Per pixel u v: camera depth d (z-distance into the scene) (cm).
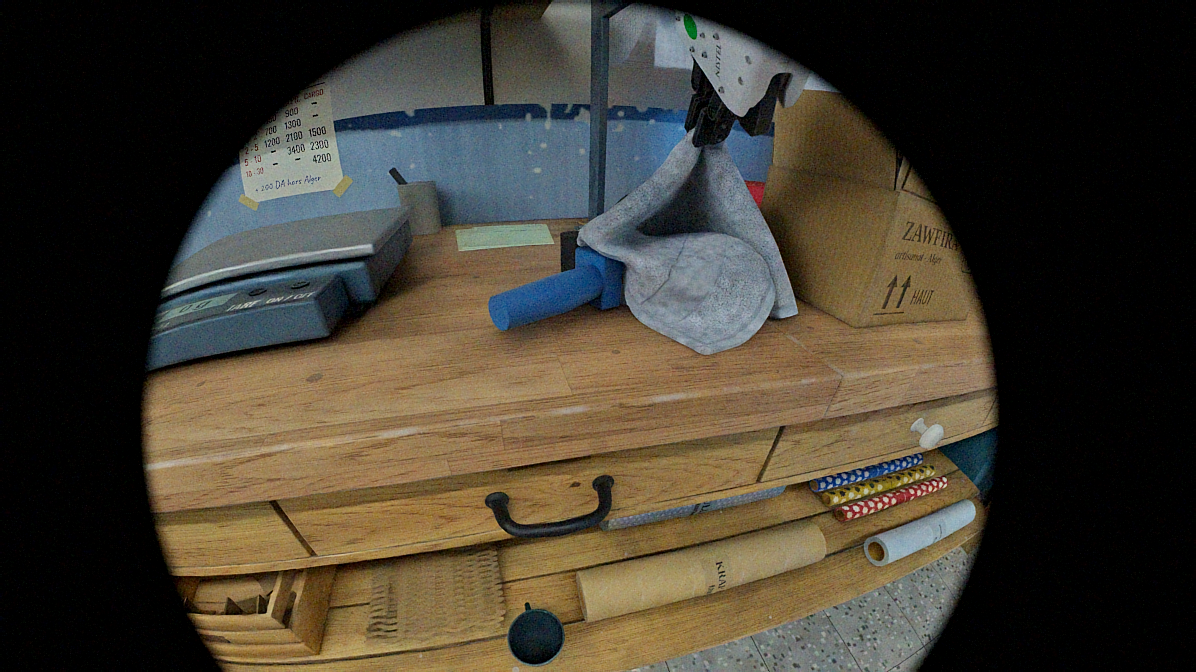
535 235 63.1
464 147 66.9
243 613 76.5
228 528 27.7
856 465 42.2
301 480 22.0
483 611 78.9
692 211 36.4
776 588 85.1
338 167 63.6
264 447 20.3
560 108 65.9
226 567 30.6
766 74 17.1
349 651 73.4
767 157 78.3
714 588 79.4
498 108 63.9
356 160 63.8
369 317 35.4
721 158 29.3
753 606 81.9
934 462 117.5
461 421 22.3
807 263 37.4
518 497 32.5
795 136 33.8
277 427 21.8
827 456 39.3
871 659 84.9
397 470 23.2
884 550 84.6
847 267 32.8
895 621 92.3
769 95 19.3
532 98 64.0
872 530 96.8
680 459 34.0
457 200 72.6
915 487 103.5
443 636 77.2
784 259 40.4
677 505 38.5
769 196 40.2
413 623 78.8
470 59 57.6
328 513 29.0
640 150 73.4
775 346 30.1
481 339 31.0
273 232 44.7
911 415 38.7
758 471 37.9
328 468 21.9
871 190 28.2
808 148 33.0
